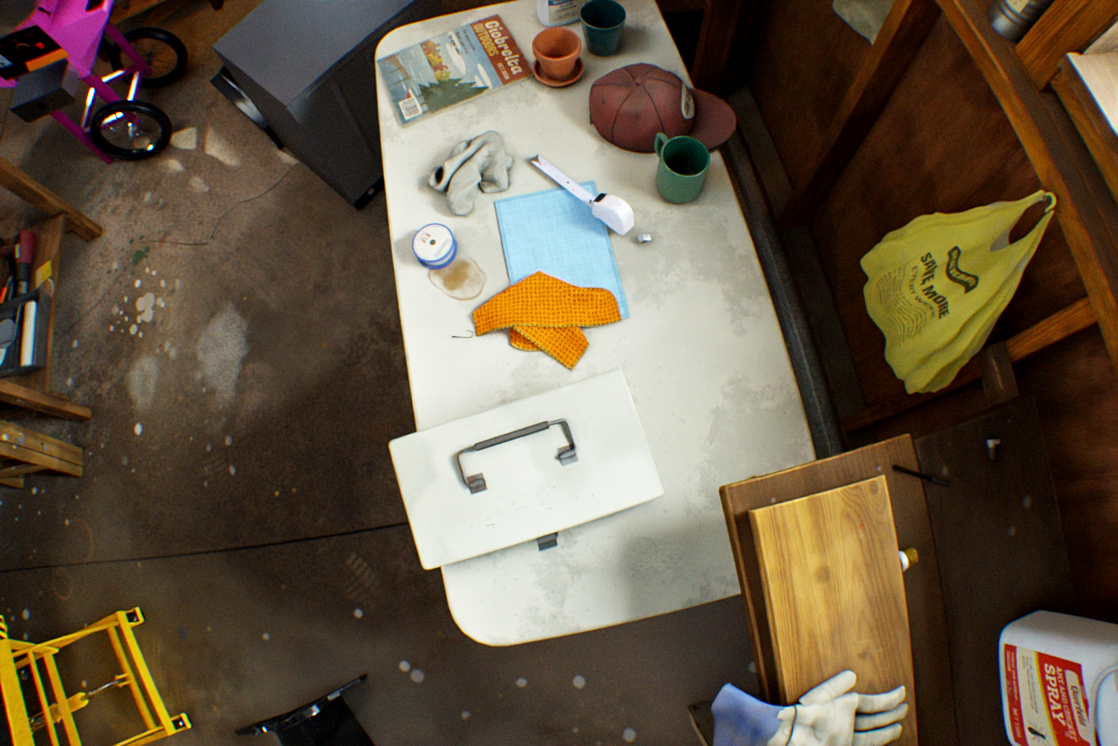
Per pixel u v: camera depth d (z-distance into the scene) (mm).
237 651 1555
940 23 839
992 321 773
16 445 1419
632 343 972
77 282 1910
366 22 1392
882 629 657
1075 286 701
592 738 1464
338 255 1857
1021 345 775
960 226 781
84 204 2006
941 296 846
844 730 596
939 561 707
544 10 1102
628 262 1008
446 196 1056
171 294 1862
